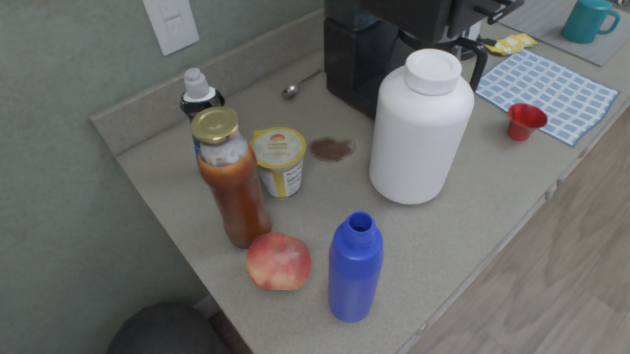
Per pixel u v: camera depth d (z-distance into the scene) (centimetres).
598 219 166.3
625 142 195.8
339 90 80.5
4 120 58.2
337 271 40.9
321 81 87.2
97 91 65.7
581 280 148.6
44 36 55.2
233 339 138.6
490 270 152.8
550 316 140.1
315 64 91.6
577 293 145.3
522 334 136.4
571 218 167.1
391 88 51.8
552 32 97.4
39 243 75.7
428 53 50.9
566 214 168.6
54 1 53.5
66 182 72.0
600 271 150.6
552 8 105.3
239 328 52.3
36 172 66.7
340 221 63.0
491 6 58.8
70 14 55.9
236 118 43.4
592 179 180.8
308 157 72.3
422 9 53.7
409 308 53.4
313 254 59.3
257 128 77.8
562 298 144.3
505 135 74.6
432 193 62.3
